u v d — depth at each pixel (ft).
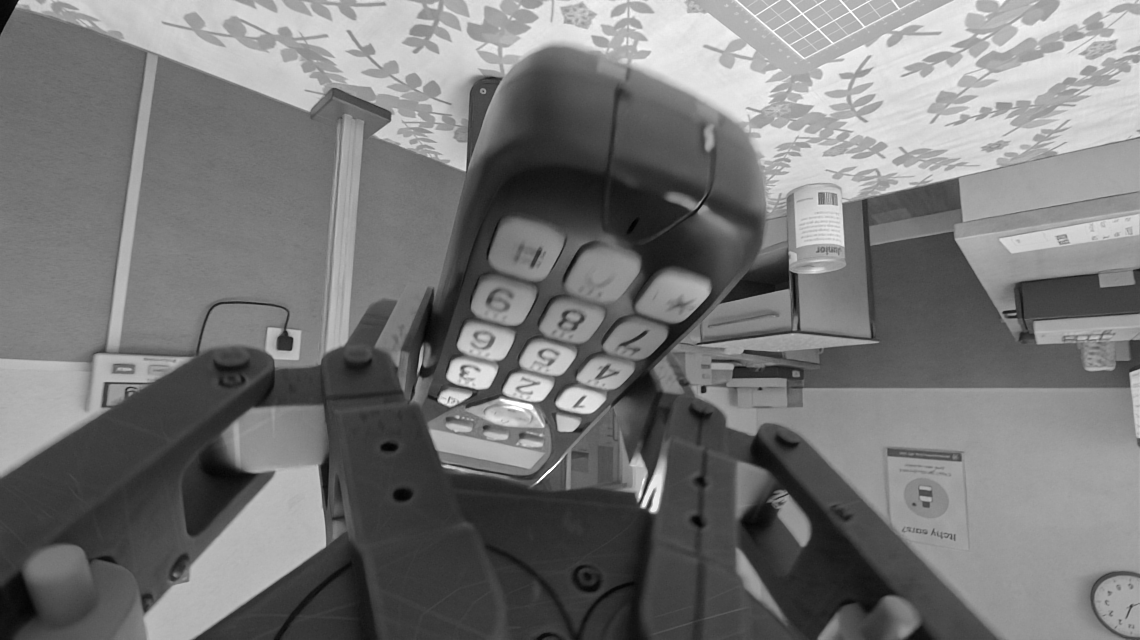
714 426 0.345
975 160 2.049
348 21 1.323
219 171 4.286
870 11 1.255
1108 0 1.188
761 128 1.834
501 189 0.248
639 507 0.267
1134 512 7.421
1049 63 1.443
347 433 0.228
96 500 0.187
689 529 0.230
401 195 5.507
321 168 4.906
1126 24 1.262
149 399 0.237
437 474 0.220
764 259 5.560
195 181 4.158
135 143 3.857
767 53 1.418
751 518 0.360
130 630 0.182
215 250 4.226
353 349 0.307
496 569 0.209
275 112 4.639
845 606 0.267
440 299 0.345
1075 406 7.994
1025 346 8.483
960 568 8.785
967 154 1.999
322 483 0.301
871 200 8.956
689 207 0.250
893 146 1.947
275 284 4.539
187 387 0.250
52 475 0.191
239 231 4.363
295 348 4.599
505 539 0.223
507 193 0.250
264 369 0.277
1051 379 8.220
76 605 0.169
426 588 0.164
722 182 0.255
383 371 0.304
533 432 0.504
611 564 0.226
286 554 4.448
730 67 1.494
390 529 0.190
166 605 3.831
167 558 0.233
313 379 0.306
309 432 0.295
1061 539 7.951
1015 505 8.373
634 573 0.225
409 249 5.532
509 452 0.555
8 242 3.351
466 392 0.430
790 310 4.969
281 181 4.636
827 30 1.324
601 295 0.304
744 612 0.187
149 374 3.734
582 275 0.290
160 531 0.224
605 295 0.304
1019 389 8.480
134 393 0.238
